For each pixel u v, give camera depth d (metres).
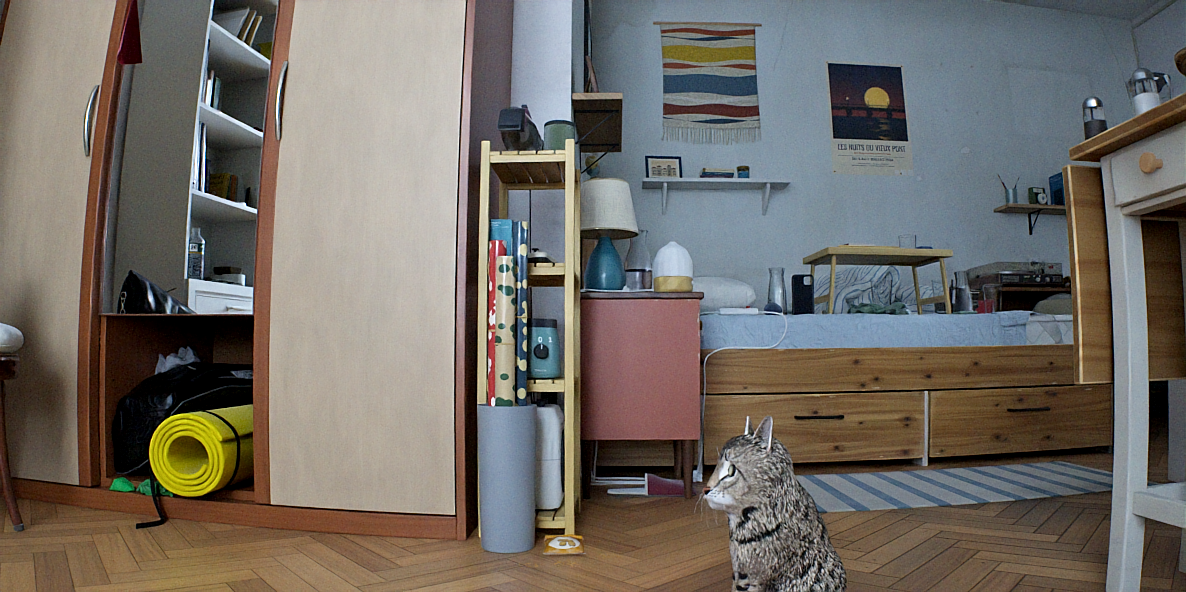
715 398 2.399
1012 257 3.874
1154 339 1.029
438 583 1.189
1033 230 3.882
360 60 1.579
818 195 3.935
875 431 2.373
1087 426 2.346
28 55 1.620
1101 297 1.038
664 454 2.390
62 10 1.626
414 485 1.504
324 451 1.515
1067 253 3.865
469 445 1.556
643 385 1.969
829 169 3.944
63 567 1.064
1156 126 0.845
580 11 2.759
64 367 1.549
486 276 1.565
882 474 2.226
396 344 1.528
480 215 1.575
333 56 1.582
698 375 1.966
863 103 3.960
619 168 3.978
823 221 3.923
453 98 1.564
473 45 1.572
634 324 1.981
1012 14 3.984
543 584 1.201
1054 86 3.942
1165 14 3.609
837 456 2.371
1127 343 0.957
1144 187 0.892
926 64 3.974
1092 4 3.840
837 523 1.605
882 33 3.995
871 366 2.386
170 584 1.060
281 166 1.566
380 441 1.513
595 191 2.019
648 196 3.962
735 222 3.937
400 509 1.501
